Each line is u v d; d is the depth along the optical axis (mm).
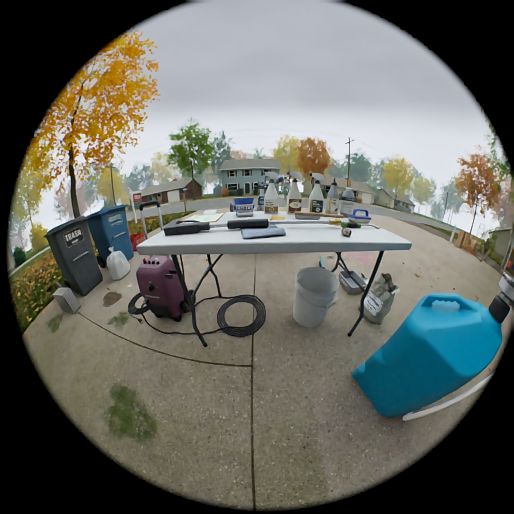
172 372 521
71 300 518
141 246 388
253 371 611
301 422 333
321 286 1001
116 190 17446
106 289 1012
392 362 309
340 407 365
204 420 318
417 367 198
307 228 548
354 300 1095
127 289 1103
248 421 347
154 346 642
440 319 208
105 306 796
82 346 332
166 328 803
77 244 713
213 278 1443
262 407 420
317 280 1008
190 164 18081
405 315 801
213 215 814
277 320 966
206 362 636
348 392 430
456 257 1675
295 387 515
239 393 485
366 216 716
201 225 490
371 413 273
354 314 948
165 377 478
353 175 32531
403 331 317
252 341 808
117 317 745
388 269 1524
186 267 1628
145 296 750
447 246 2491
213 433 264
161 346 659
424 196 26091
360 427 227
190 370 563
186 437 206
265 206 825
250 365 647
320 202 812
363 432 194
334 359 640
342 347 706
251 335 844
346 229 459
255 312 1039
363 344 688
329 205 834
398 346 311
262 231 452
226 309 1055
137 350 567
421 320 272
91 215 994
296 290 874
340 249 426
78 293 734
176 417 289
